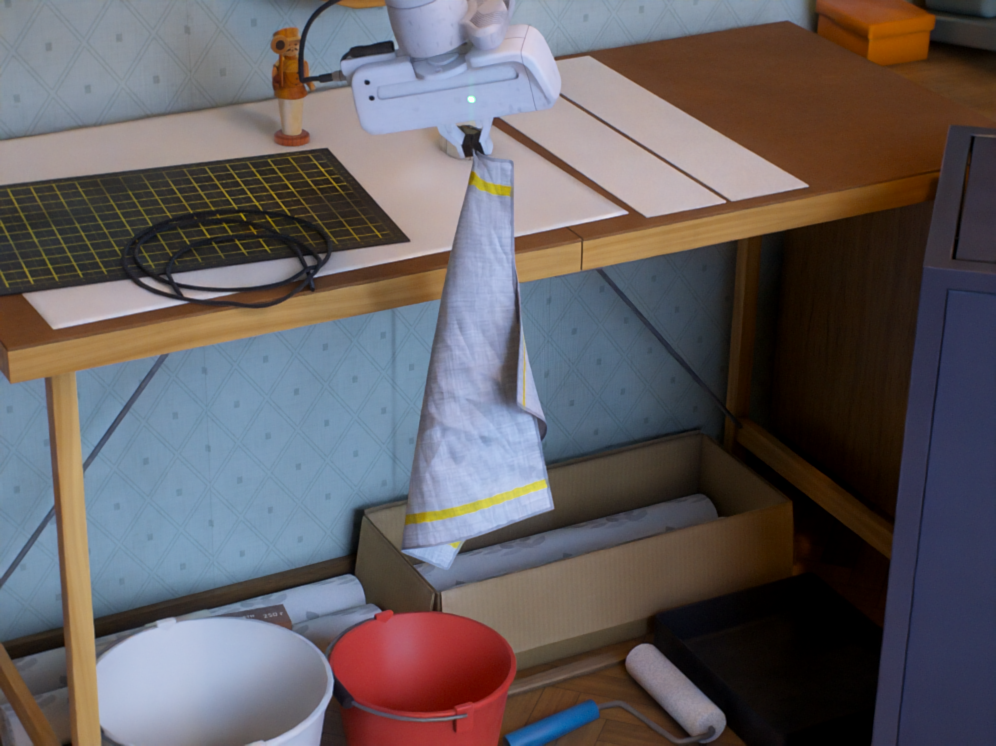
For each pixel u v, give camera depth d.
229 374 3.104
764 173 2.716
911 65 3.203
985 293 2.291
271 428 3.172
